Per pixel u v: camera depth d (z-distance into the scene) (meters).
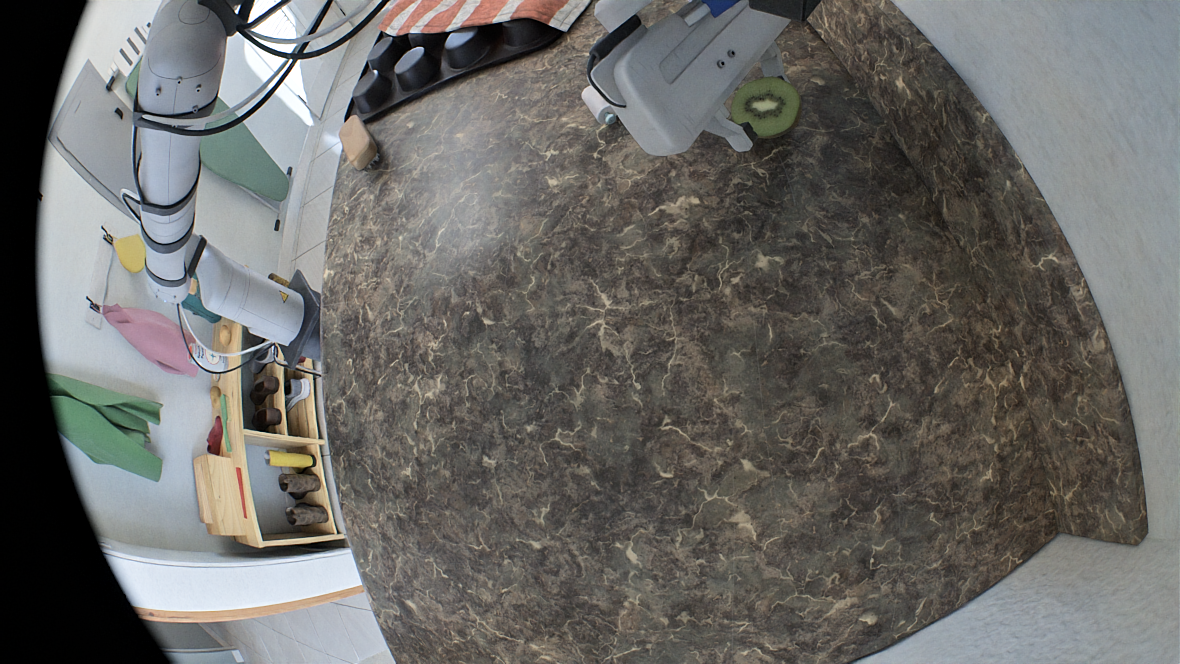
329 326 0.307
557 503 0.249
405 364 0.291
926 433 0.251
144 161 0.094
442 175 0.361
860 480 0.244
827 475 0.248
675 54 0.255
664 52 0.247
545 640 0.205
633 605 0.219
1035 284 0.218
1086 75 0.143
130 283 0.369
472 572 0.226
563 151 0.358
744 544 0.234
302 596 0.546
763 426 0.264
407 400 0.279
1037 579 0.170
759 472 0.252
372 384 0.285
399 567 0.222
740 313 0.294
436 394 0.281
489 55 0.425
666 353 0.286
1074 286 0.184
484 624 0.208
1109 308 0.169
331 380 0.286
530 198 0.341
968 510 0.225
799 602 0.214
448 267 0.322
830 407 0.265
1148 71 0.101
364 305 0.314
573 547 0.236
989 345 0.270
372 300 0.315
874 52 0.316
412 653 0.186
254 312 0.383
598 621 0.213
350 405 0.277
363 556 0.222
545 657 0.198
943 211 0.304
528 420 0.272
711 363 0.282
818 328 0.286
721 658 0.199
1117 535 0.133
